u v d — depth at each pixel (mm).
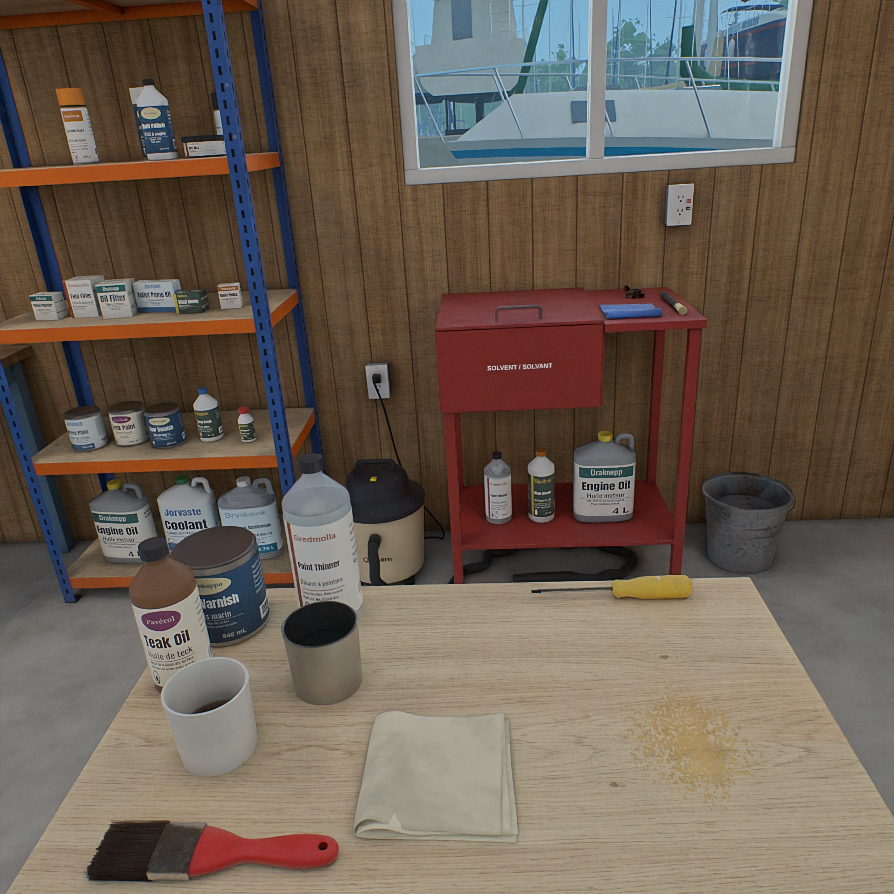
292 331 2496
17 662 2201
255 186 2312
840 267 2331
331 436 2646
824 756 729
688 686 830
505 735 774
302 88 2193
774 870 622
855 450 2578
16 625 2376
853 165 2210
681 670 854
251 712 767
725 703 802
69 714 1983
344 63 2161
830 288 2358
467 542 2276
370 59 2154
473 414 2588
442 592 1027
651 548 2580
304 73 2176
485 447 2637
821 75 2118
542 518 2352
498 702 824
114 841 668
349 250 2378
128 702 859
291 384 2573
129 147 2282
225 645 943
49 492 2689
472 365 2015
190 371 2570
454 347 1996
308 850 650
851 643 2062
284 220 2345
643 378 2507
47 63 2197
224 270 2423
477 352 1999
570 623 947
